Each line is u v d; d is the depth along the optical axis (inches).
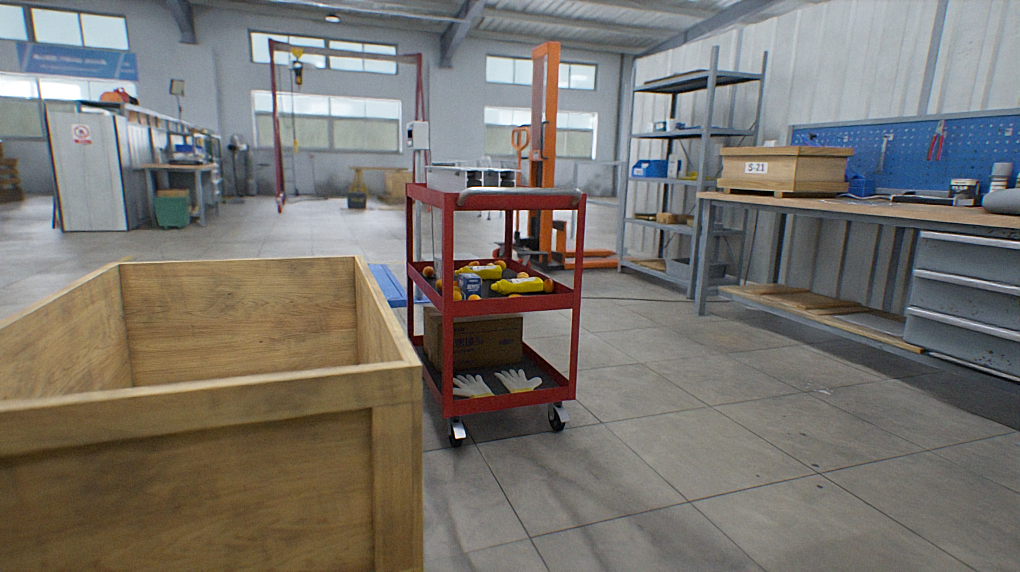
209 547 36.49
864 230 130.28
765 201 115.35
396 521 39.99
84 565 34.10
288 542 38.30
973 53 108.34
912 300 90.11
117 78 485.26
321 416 37.28
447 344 67.30
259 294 76.75
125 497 34.10
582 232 70.65
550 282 78.91
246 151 506.58
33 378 48.41
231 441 35.58
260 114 533.89
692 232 153.88
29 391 47.67
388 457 38.75
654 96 204.77
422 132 133.25
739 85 165.17
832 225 138.04
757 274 161.70
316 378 35.85
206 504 35.85
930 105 115.15
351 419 38.06
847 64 132.62
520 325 86.95
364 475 39.24
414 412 38.74
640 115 213.38
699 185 150.09
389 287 152.07
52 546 33.28
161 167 275.27
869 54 126.79
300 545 38.64
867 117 128.34
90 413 31.81
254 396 34.74
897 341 98.50
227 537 36.76
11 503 32.10
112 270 68.10
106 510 33.88
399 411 38.33
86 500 33.39
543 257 188.41
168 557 35.72
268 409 35.20
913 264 120.27
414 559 41.15
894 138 116.66
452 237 64.76
